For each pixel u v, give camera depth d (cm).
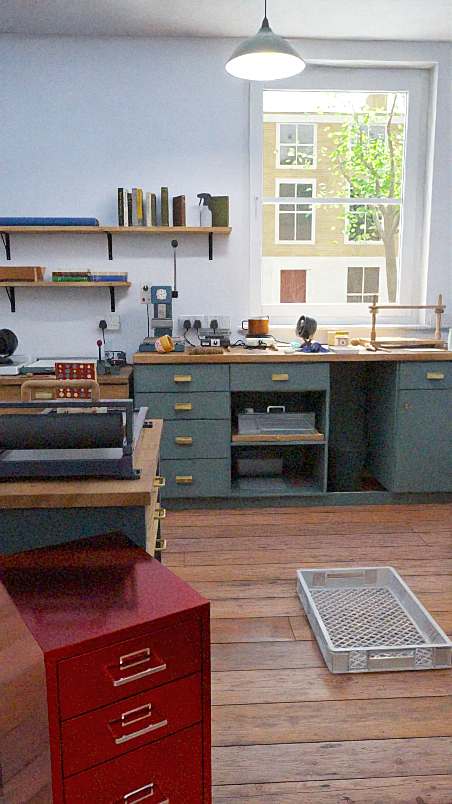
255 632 232.4
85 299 396.9
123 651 104.6
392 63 387.8
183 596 114.8
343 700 193.6
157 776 112.1
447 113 390.6
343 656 206.3
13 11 339.7
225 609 249.3
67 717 100.8
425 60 384.5
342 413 417.8
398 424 357.0
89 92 376.2
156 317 380.7
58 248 390.6
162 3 330.8
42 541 149.8
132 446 156.3
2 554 149.7
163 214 373.7
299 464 422.1
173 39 374.0
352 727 181.6
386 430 373.0
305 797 156.4
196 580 274.5
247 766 166.7
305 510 362.1
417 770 165.2
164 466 353.1
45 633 102.5
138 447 173.0
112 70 374.9
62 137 379.7
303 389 350.4
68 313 397.7
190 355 341.9
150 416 347.8
